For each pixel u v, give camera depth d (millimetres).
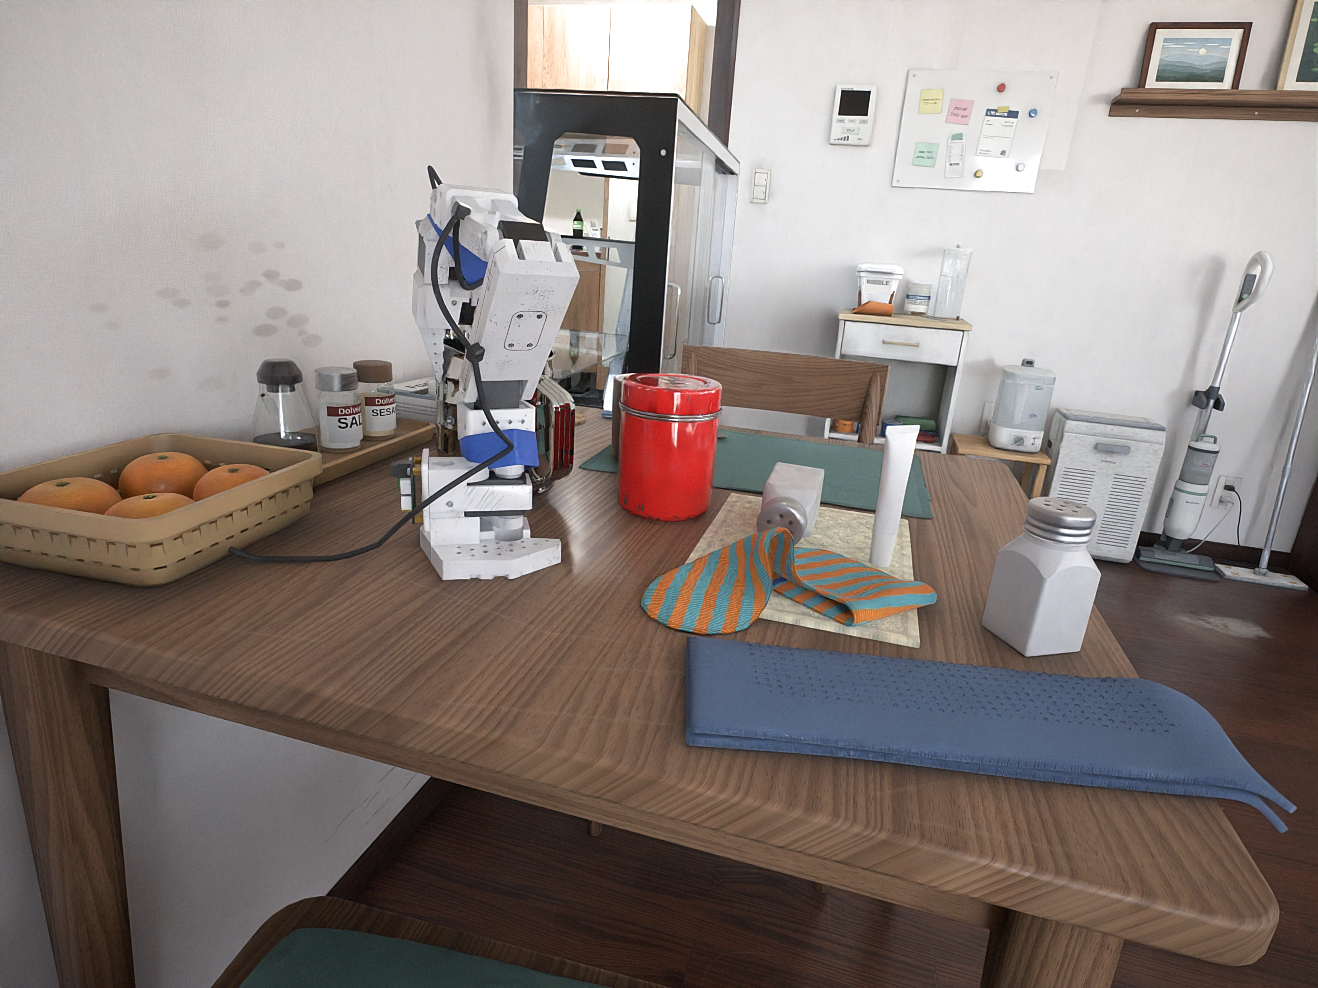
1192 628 2150
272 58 732
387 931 567
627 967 1015
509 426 556
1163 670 1903
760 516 603
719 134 2836
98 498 509
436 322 617
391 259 955
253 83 715
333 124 824
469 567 522
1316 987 1060
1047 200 2564
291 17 747
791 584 539
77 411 601
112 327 618
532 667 424
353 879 1067
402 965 507
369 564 539
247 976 526
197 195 676
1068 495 2565
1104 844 322
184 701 514
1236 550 2702
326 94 807
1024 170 2547
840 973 1029
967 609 537
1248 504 2658
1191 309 2538
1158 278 2539
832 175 2728
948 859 314
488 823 1246
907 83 2570
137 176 620
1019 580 477
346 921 573
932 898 393
